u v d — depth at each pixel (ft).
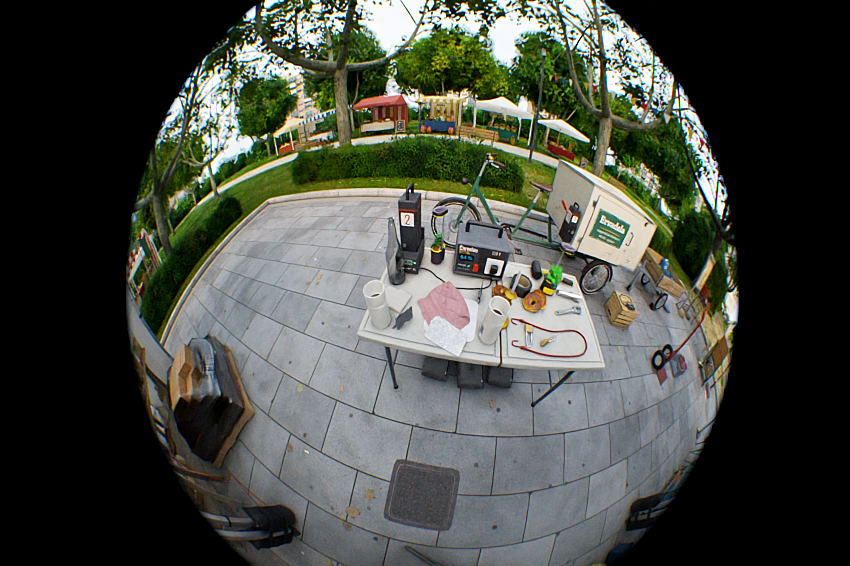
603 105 7.140
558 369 2.208
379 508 2.352
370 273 6.761
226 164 62.979
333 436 3.291
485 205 6.352
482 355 2.335
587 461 2.594
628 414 3.024
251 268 6.861
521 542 1.591
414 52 33.748
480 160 11.000
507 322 2.609
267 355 4.289
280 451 2.667
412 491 2.694
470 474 2.957
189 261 5.734
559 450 3.024
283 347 4.568
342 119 13.087
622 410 3.196
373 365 4.582
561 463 2.784
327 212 10.196
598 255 4.955
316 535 1.463
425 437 3.521
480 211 10.383
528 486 2.590
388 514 2.276
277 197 12.435
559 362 2.217
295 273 6.673
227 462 1.622
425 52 32.560
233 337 4.374
